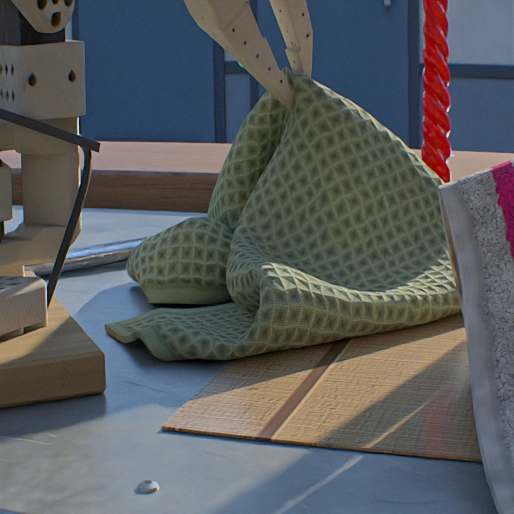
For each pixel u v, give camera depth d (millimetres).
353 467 436
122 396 514
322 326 562
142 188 951
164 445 460
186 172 940
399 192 646
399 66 5532
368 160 643
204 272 645
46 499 411
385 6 5509
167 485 423
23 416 491
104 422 484
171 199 945
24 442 463
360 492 414
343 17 5582
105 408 500
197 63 5850
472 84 5469
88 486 422
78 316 637
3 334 533
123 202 958
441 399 497
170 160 998
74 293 683
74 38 6055
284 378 528
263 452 451
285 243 638
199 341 552
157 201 949
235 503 408
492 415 412
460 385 513
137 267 663
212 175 932
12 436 469
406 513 396
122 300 667
